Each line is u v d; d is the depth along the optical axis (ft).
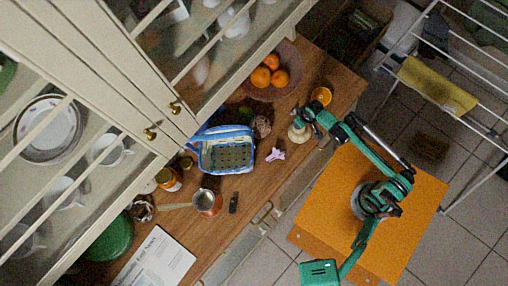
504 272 6.556
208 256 4.345
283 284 6.922
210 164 4.522
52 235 3.420
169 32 2.918
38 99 2.785
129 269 4.386
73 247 3.224
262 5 3.807
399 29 6.890
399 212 3.251
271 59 4.681
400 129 7.433
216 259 4.376
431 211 4.555
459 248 6.741
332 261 3.159
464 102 4.384
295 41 4.948
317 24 6.758
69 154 2.685
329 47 5.708
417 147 7.260
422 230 4.510
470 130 7.271
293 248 7.070
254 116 4.529
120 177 3.493
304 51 4.894
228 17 3.513
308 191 7.319
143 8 2.665
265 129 4.454
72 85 2.094
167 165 4.647
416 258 6.779
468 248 6.724
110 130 3.633
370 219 4.332
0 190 2.728
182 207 4.533
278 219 6.620
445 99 4.596
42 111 2.791
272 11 3.775
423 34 4.789
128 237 4.360
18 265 3.383
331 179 4.796
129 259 4.440
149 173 3.401
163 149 3.316
